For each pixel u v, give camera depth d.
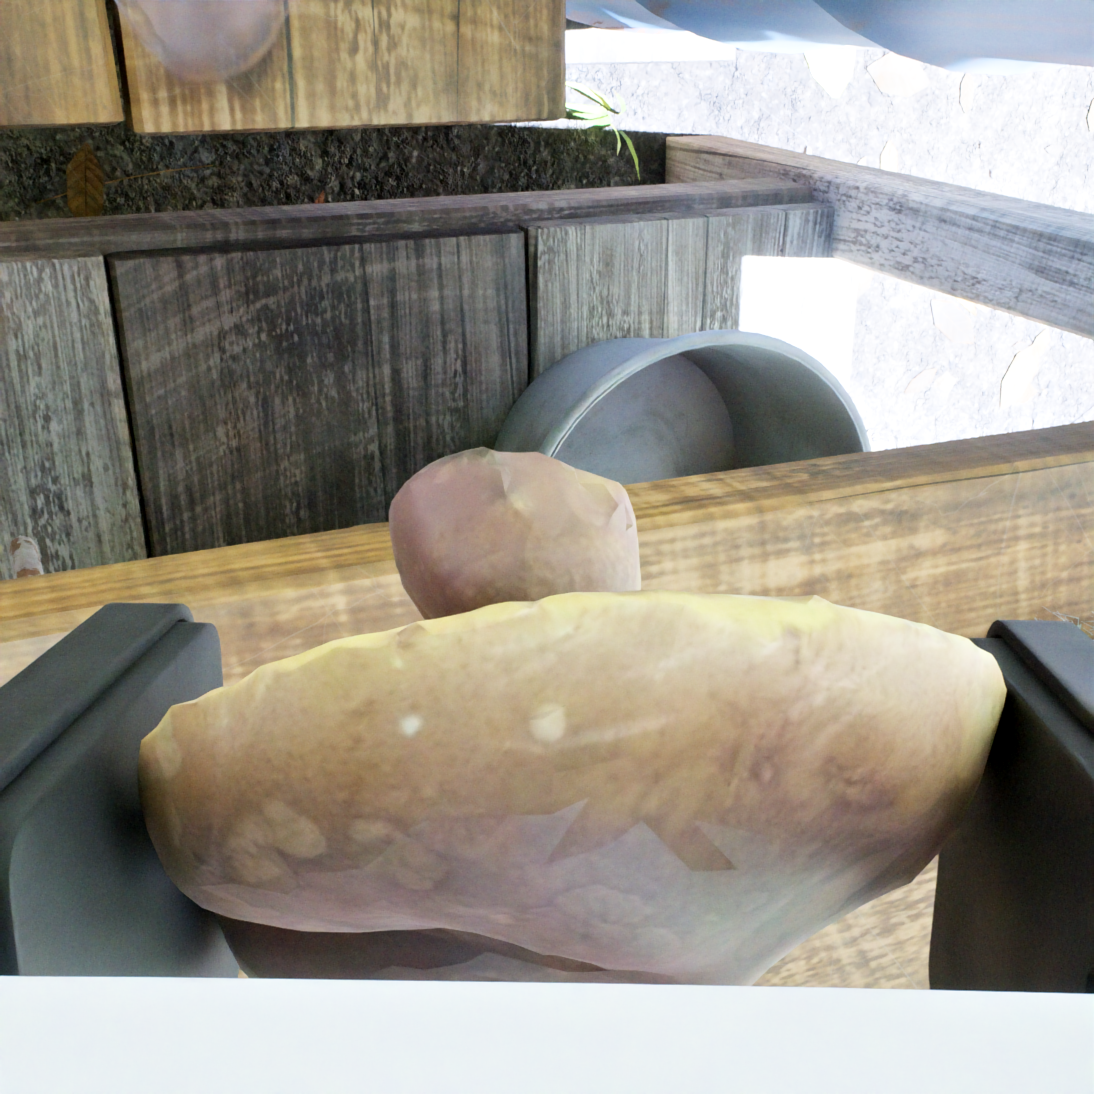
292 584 0.289
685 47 0.855
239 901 0.078
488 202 0.884
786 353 0.822
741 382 0.924
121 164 0.986
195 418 0.822
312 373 0.840
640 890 0.074
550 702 0.067
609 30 0.831
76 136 0.967
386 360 0.856
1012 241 0.792
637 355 0.783
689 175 1.122
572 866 0.071
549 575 0.093
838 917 0.094
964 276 0.836
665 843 0.072
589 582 0.094
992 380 1.397
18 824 0.066
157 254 0.780
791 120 1.189
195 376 0.812
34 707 0.077
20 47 0.418
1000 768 0.090
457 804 0.069
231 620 0.285
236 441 0.838
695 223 0.906
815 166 0.985
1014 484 0.360
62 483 0.805
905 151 1.248
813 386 0.857
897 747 0.076
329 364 0.843
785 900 0.080
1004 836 0.089
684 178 1.131
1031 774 0.084
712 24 0.671
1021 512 0.365
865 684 0.073
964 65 0.556
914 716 0.076
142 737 0.083
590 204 0.896
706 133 1.162
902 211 0.878
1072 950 0.076
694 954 0.081
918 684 0.076
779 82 1.170
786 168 0.992
